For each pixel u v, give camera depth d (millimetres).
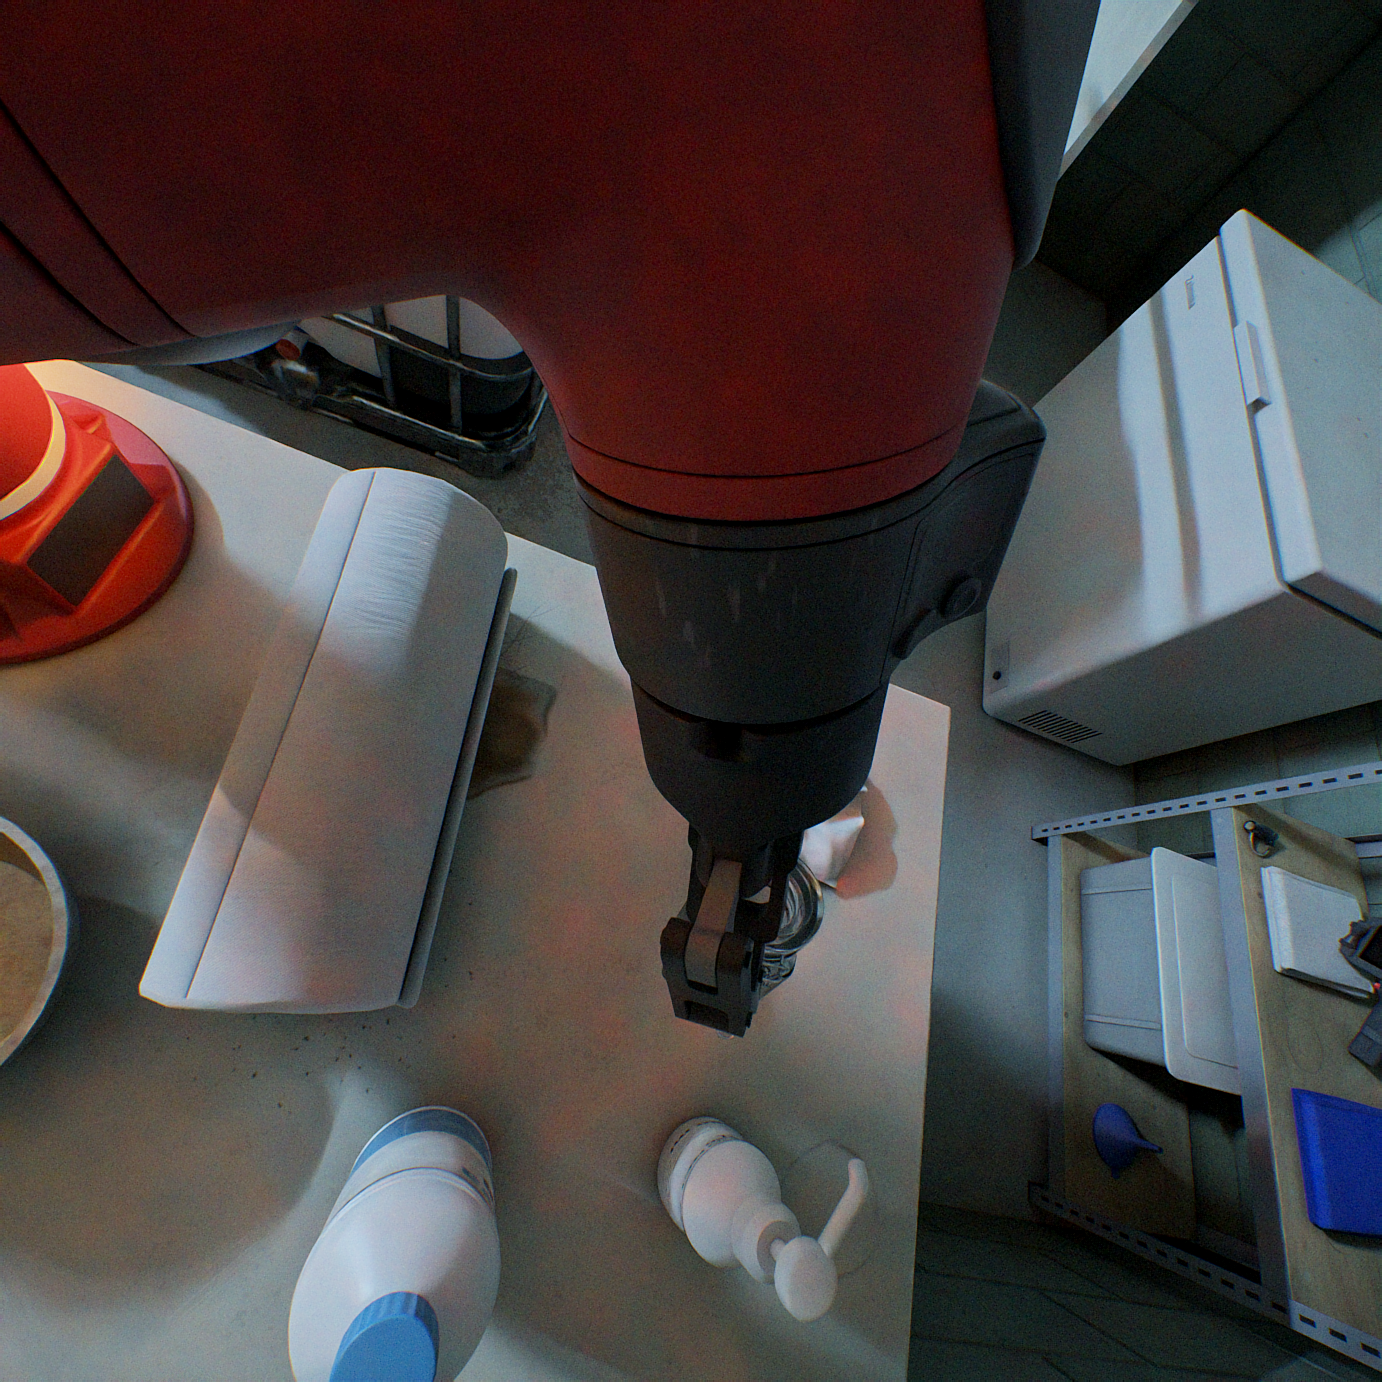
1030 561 1833
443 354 1253
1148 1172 1461
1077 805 1882
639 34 59
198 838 323
